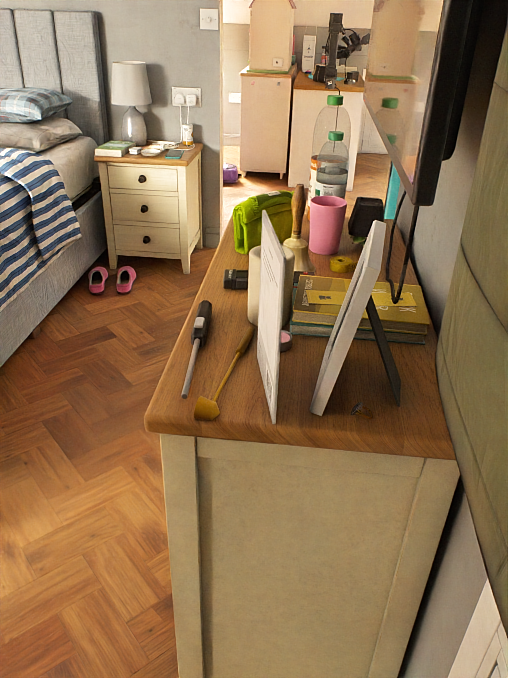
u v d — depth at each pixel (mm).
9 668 1150
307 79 4226
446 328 297
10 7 2671
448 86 476
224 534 784
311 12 4751
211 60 2703
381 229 662
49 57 2694
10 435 1771
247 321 861
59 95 2641
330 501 730
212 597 862
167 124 2879
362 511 733
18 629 1223
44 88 2776
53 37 2655
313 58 4663
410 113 569
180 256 2823
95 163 2884
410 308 834
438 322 890
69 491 1576
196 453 704
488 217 238
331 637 884
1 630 1219
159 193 2666
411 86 575
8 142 2417
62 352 2198
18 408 1889
